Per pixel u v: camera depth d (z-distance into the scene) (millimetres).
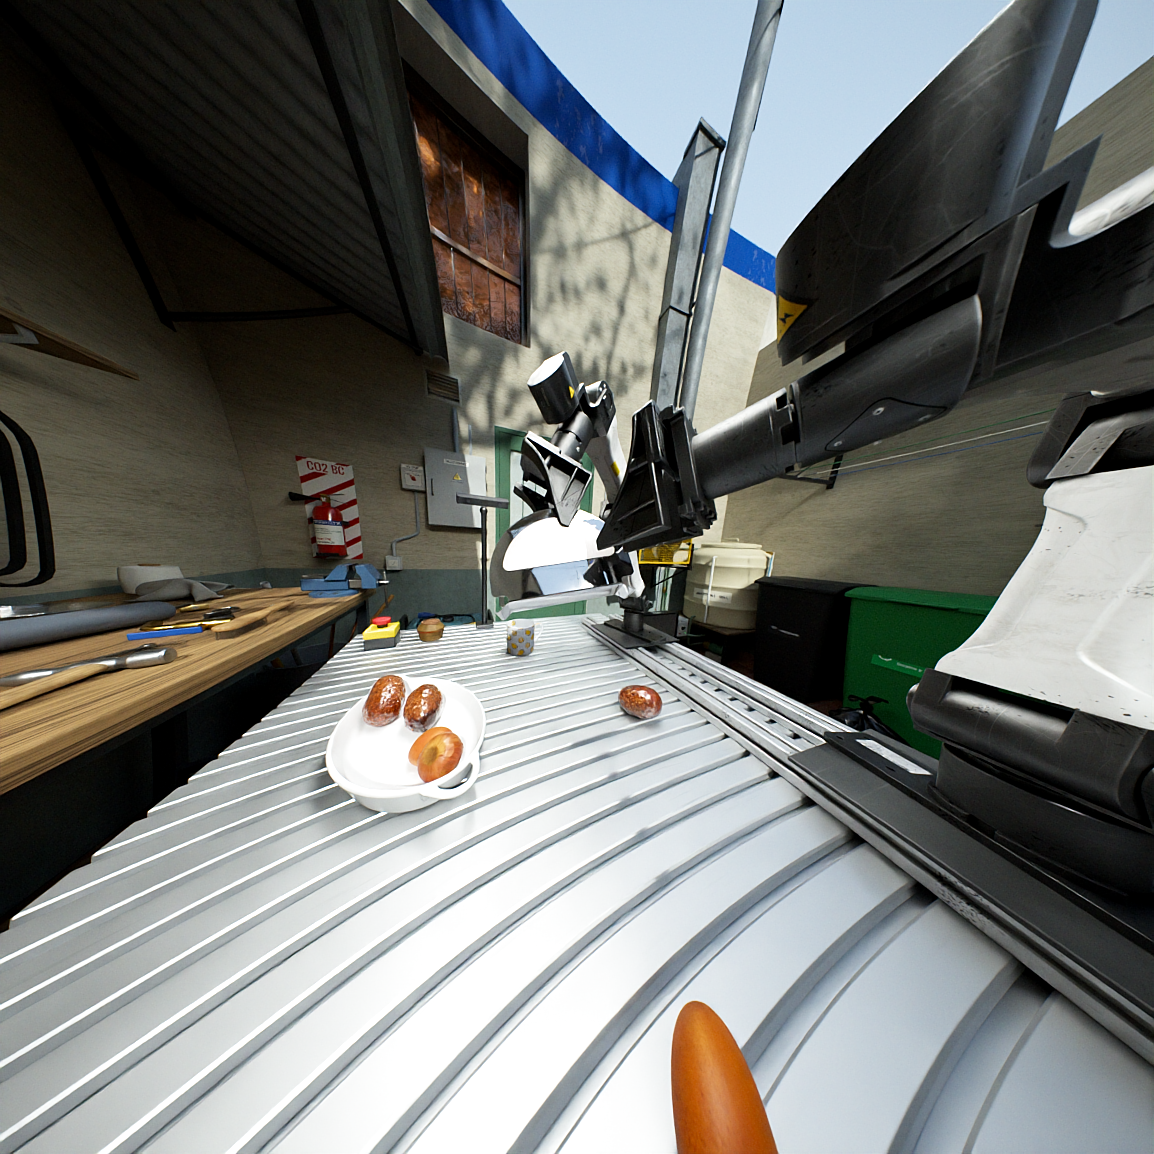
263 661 716
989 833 304
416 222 1166
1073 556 274
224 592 1128
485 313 2012
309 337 1600
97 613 716
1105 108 1773
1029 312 158
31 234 1125
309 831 302
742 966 232
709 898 259
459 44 1730
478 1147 180
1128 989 242
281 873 275
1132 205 152
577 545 322
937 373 146
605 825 301
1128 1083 242
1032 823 287
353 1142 184
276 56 960
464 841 285
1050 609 274
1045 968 268
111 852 319
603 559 319
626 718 471
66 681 508
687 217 2204
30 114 1228
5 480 918
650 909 248
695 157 2160
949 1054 228
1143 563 258
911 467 1981
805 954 244
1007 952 278
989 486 1782
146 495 1201
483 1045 206
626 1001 212
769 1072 211
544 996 211
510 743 403
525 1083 191
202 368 1480
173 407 1331
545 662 668
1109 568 264
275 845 295
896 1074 215
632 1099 190
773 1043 218
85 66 1180
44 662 603
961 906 289
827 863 311
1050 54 129
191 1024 228
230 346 1521
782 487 2584
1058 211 150
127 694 486
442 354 1785
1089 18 144
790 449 177
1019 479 1726
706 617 2481
